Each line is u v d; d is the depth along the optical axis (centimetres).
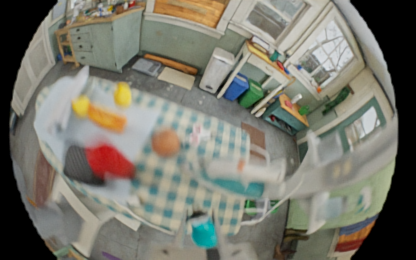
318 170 26.9
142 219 22.1
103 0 54.9
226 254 7.2
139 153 30.2
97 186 18.1
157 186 28.3
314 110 176.9
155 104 38.1
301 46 96.3
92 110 24.4
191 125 39.3
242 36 117.5
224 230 27.9
